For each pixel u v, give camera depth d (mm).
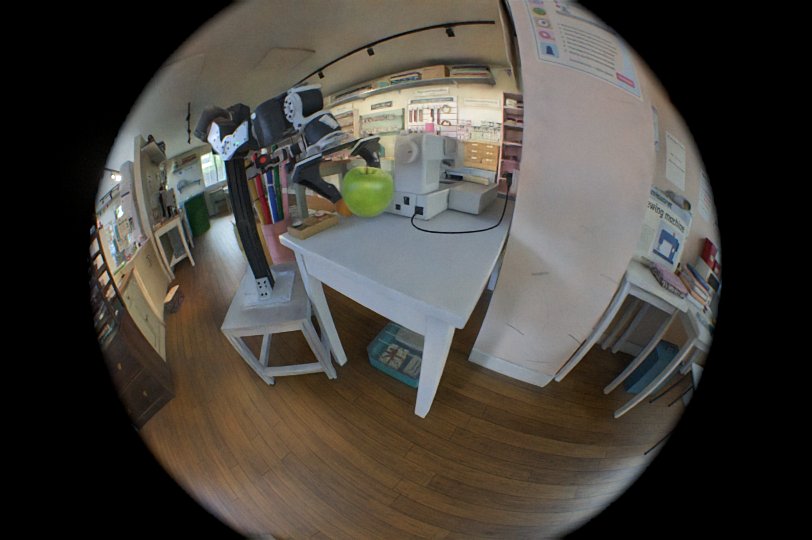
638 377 453
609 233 398
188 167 3026
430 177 610
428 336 424
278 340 1066
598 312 504
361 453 575
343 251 487
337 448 581
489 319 825
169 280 1410
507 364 854
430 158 577
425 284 379
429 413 756
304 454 521
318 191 273
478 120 2241
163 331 782
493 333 844
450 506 341
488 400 783
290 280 810
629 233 343
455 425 693
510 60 461
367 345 1099
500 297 748
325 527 201
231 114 321
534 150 449
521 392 786
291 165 234
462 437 636
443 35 1091
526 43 240
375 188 259
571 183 424
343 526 229
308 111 239
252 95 1867
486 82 1797
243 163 501
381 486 441
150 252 931
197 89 696
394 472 505
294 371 776
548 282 603
